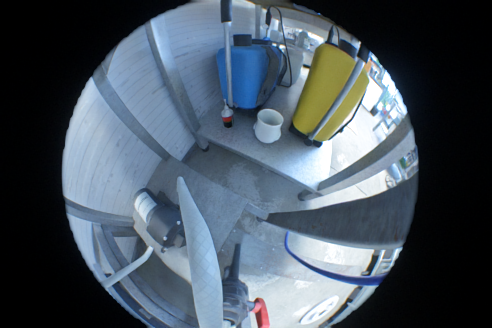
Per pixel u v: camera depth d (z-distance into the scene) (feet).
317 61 0.412
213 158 1.899
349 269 0.911
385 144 0.227
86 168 0.258
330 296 0.689
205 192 0.996
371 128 2.464
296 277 1.128
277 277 1.176
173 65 0.539
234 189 1.706
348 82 0.315
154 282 0.998
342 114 0.650
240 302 0.244
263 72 0.882
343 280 0.188
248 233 1.474
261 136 1.148
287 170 1.198
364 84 0.235
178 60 0.666
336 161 1.836
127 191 0.907
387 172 1.647
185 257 0.774
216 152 1.939
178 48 0.519
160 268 1.177
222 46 0.932
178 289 1.032
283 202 1.614
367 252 0.921
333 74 0.400
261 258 1.318
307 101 0.815
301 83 2.052
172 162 1.117
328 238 0.177
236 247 1.233
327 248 1.264
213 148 1.971
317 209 0.294
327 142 1.341
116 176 0.700
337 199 1.564
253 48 0.589
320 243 1.322
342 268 0.991
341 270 0.975
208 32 0.543
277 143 1.324
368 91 1.991
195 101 1.366
